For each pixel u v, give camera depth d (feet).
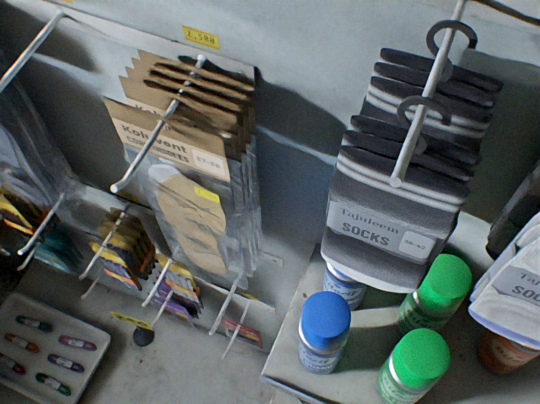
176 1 1.524
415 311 2.029
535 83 1.273
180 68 1.657
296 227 2.426
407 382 1.797
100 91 2.112
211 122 1.621
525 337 1.503
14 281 6.966
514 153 1.493
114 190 1.431
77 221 3.709
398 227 1.320
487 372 2.205
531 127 1.390
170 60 1.644
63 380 4.719
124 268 3.003
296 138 1.849
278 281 3.108
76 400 4.589
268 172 2.117
